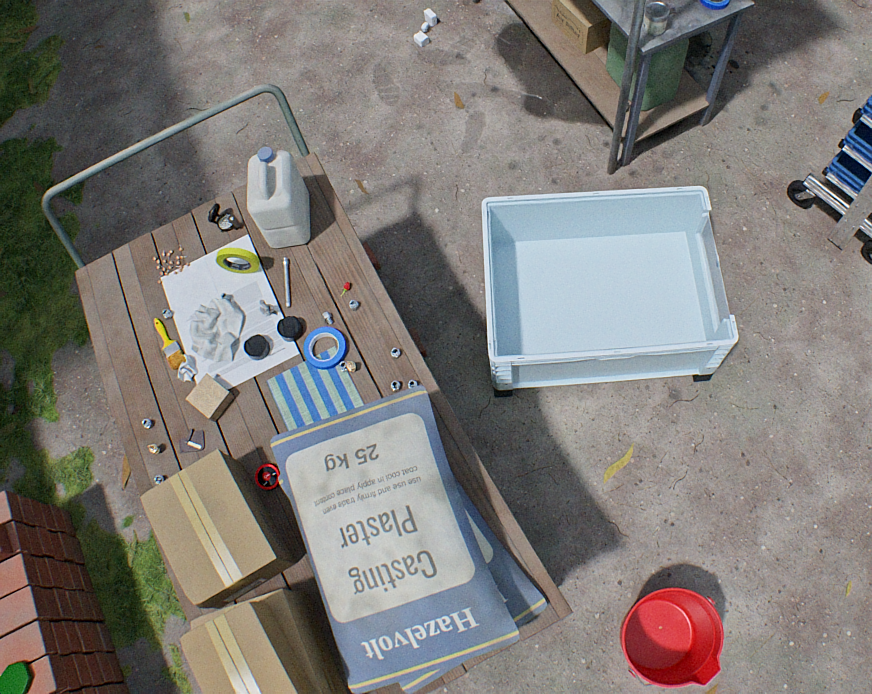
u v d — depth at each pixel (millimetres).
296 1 3628
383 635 1346
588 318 2619
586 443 2485
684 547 2290
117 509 2295
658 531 2321
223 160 3102
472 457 1745
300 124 3205
